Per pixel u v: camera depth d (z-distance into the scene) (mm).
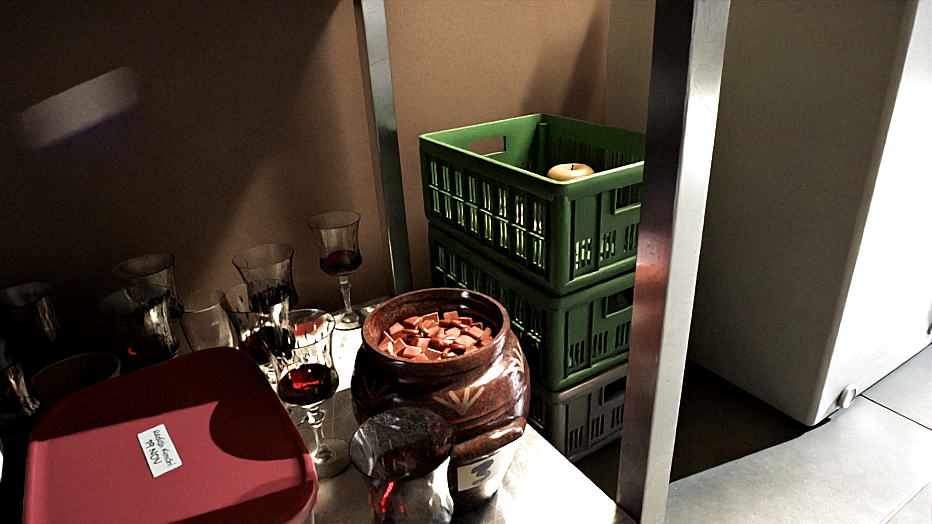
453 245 1048
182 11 845
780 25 875
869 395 1104
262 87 940
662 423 584
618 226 840
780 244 972
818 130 869
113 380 658
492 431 568
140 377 664
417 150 1127
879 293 972
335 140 1034
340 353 974
